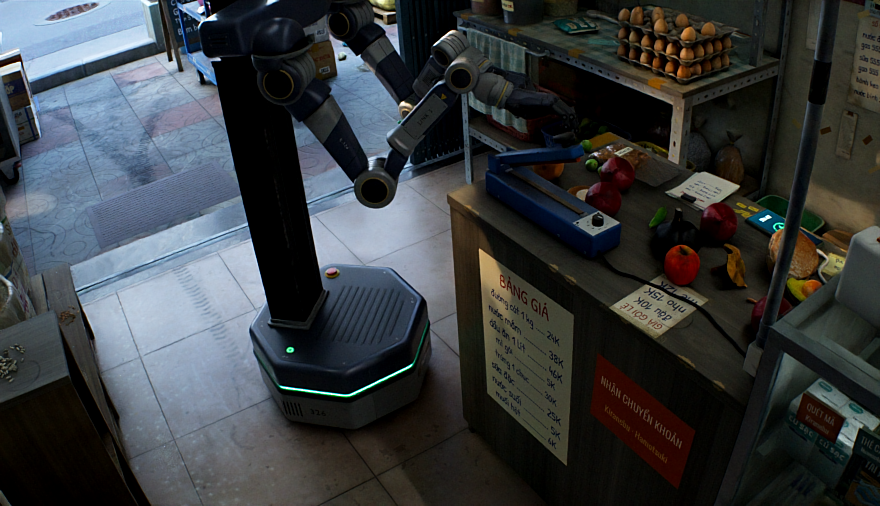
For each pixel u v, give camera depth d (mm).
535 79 3347
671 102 1937
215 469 1868
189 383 2171
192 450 1931
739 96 2346
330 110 1411
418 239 2781
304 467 1864
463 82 1363
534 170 1519
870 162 1963
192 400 2105
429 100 1397
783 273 823
